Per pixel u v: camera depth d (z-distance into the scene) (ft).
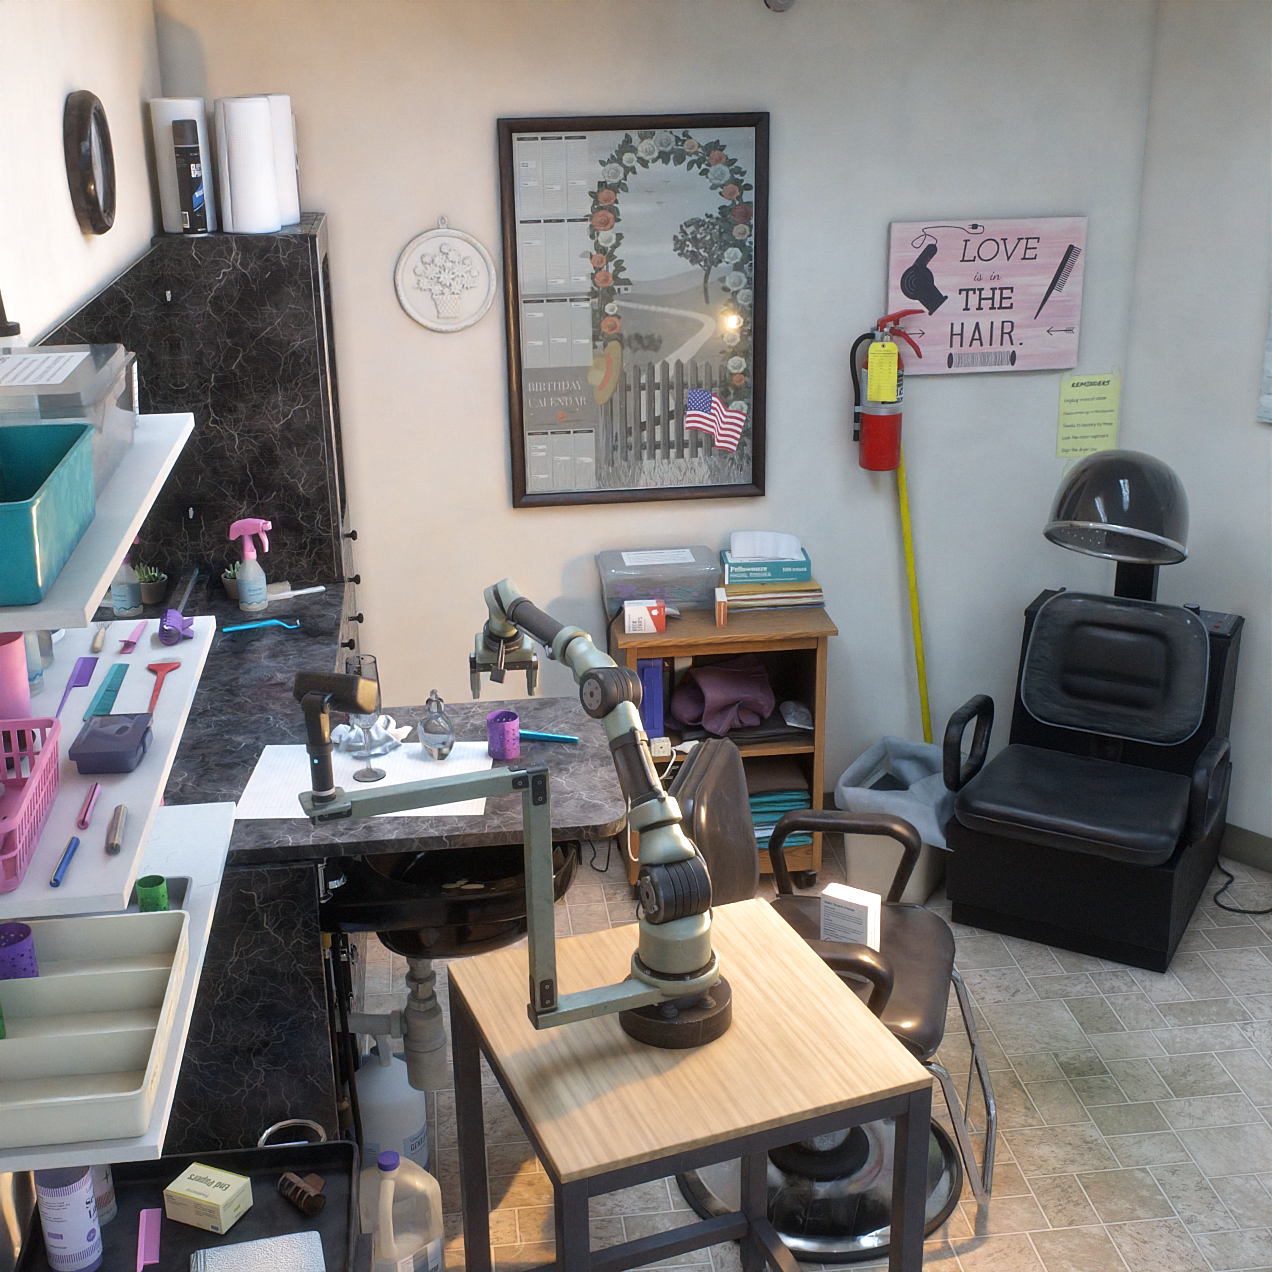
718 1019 8.013
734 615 13.971
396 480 14.116
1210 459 14.154
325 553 12.773
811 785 14.417
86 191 9.220
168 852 7.352
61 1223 6.307
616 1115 7.503
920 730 15.517
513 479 14.128
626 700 8.206
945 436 14.558
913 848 10.967
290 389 12.313
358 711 7.081
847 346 14.178
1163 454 14.469
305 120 13.044
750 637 13.554
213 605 12.412
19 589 4.806
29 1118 5.393
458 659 14.736
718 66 13.270
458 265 13.519
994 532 14.923
